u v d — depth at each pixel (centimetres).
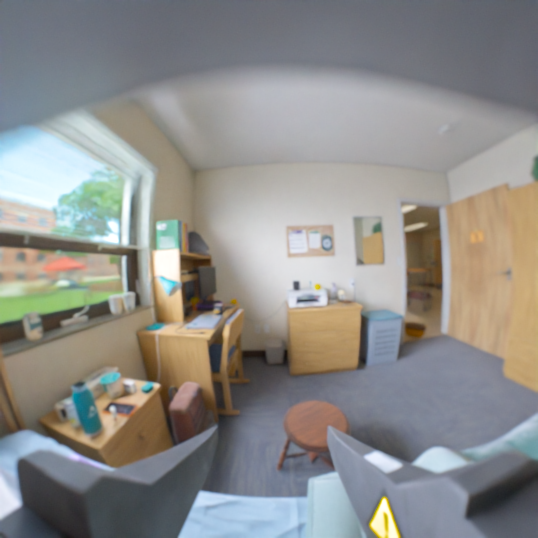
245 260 219.9
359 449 5.5
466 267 176.4
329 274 214.8
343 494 22.8
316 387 150.7
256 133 159.1
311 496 23.6
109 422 50.0
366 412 110.3
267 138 167.6
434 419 86.4
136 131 108.0
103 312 96.6
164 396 113.4
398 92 97.4
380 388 134.2
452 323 197.5
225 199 220.1
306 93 110.7
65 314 71.1
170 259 137.2
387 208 209.0
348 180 211.3
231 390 152.8
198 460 5.9
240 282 220.7
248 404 133.4
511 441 20.7
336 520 18.1
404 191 206.9
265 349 202.5
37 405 42.2
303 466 75.8
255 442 95.1
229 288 221.5
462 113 98.5
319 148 184.5
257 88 106.3
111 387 62.8
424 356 168.6
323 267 215.0
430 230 658.1
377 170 208.6
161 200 150.9
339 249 213.6
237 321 140.7
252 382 165.6
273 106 124.8
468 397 93.2
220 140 165.8
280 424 110.2
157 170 134.4
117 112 86.6
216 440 7.9
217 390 152.3
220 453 86.1
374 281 211.7
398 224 208.5
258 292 219.7
